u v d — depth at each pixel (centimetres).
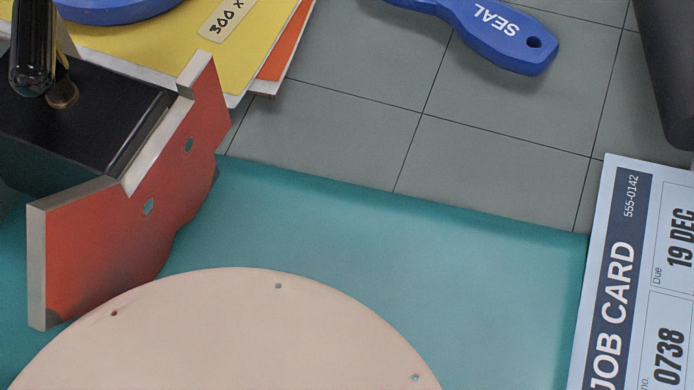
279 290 36.7
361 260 44.5
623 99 50.4
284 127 50.2
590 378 40.8
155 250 43.0
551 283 43.4
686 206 45.3
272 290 36.7
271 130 50.1
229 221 45.9
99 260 38.0
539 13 54.0
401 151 49.1
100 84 40.3
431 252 44.6
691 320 42.1
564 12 53.9
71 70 40.8
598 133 49.3
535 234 44.9
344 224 45.6
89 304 38.6
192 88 40.5
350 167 48.6
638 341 41.7
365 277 44.0
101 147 38.5
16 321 43.4
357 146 49.4
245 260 44.7
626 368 41.0
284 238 45.3
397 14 54.3
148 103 39.6
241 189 46.9
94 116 39.4
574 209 46.8
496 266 44.1
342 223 45.6
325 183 46.9
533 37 49.8
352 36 53.5
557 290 43.2
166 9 52.3
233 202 46.5
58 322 36.6
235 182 47.1
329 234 45.3
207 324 36.0
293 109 50.8
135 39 51.8
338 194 46.5
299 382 34.6
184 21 52.4
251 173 47.4
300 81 51.7
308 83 51.6
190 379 34.8
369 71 52.1
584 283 43.3
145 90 40.0
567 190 47.4
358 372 34.7
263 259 44.7
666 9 47.3
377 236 45.2
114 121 39.2
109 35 52.0
